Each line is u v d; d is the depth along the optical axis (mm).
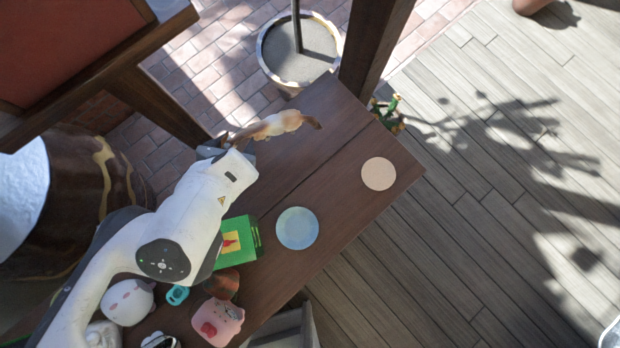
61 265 983
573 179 1590
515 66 1722
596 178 1592
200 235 343
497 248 1514
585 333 1437
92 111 1435
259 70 1705
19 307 1143
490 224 1538
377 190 756
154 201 1494
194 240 334
